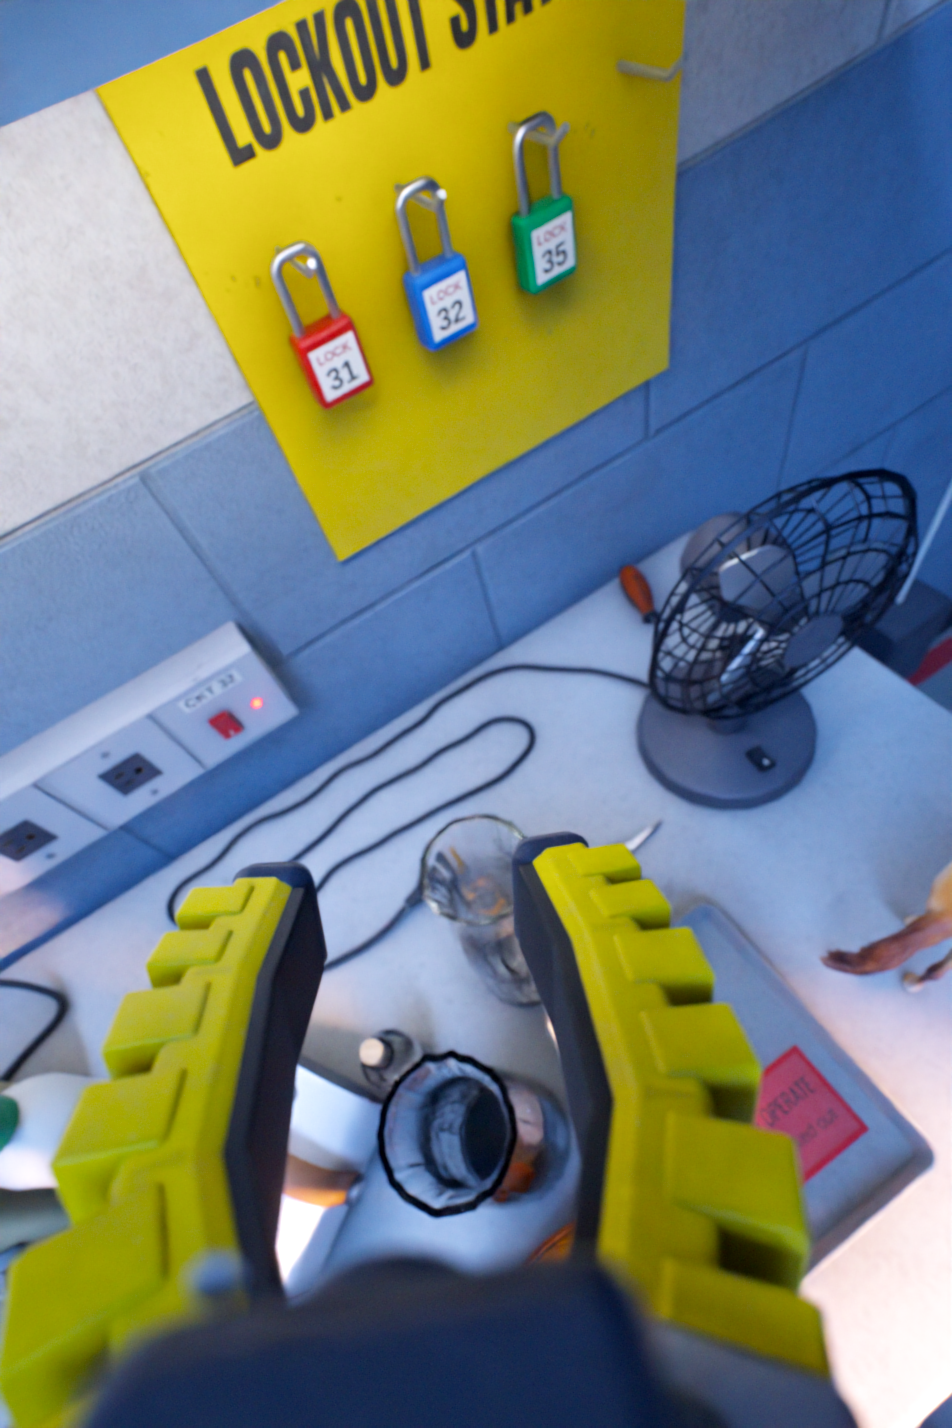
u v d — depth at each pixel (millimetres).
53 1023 599
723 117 485
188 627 523
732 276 580
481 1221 465
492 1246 457
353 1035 548
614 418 615
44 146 321
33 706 498
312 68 346
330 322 399
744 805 574
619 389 587
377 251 414
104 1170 71
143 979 610
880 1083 462
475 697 703
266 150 356
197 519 470
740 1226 62
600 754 639
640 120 449
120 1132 73
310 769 714
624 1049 79
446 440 529
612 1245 61
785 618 394
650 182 479
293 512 506
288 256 368
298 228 385
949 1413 984
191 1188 67
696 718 605
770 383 697
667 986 89
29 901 625
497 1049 521
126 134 327
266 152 357
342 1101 439
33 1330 58
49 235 339
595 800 615
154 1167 69
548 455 602
